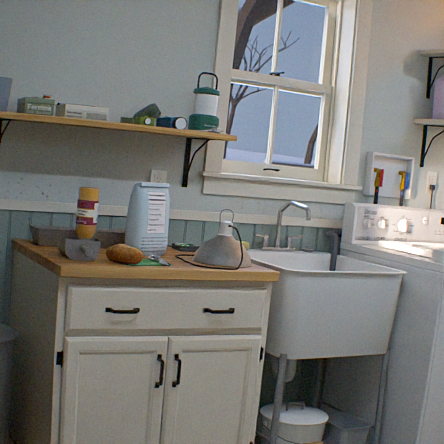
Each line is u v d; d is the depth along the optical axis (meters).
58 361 2.521
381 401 3.233
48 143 3.016
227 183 3.396
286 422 3.049
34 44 2.938
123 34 3.107
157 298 2.648
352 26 3.647
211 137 3.069
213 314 2.758
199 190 3.352
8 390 2.667
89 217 2.830
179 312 2.694
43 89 2.979
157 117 3.139
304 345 2.997
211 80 3.318
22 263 2.880
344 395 3.556
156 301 2.648
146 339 2.649
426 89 3.894
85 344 2.542
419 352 3.155
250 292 2.819
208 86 3.315
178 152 3.285
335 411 3.605
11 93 2.919
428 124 3.840
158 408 2.697
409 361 3.202
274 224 3.540
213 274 2.716
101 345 2.570
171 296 2.672
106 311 2.561
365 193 3.748
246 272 2.777
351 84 3.656
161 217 2.928
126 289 2.593
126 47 3.120
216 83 3.201
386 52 3.746
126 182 3.190
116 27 3.089
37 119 2.732
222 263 2.832
